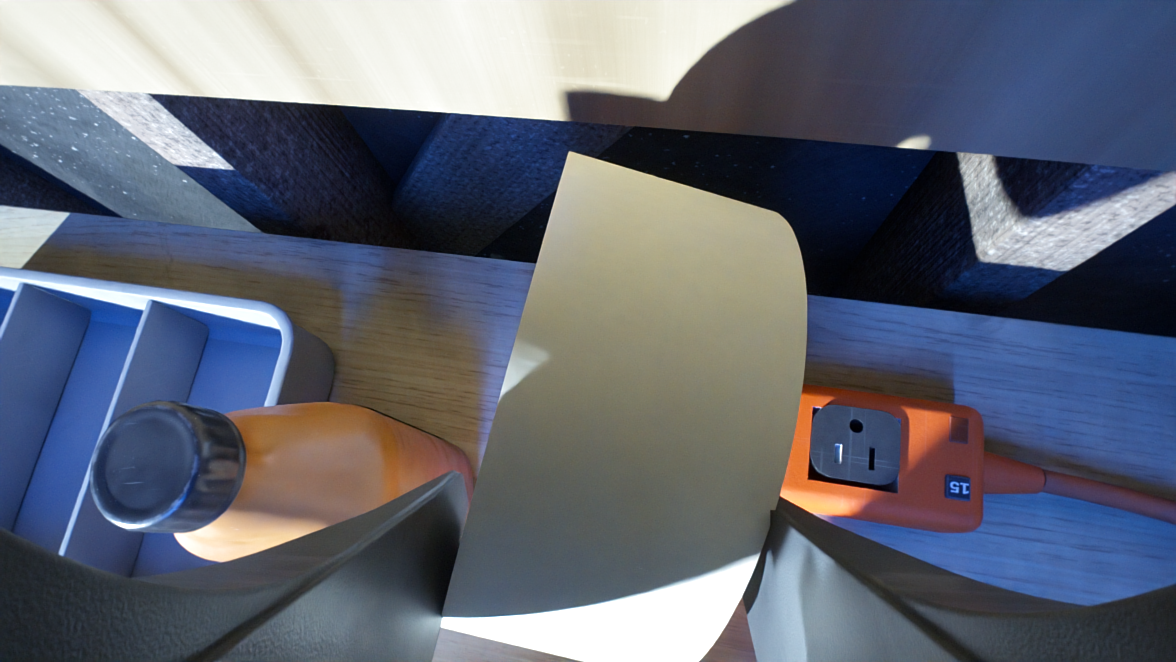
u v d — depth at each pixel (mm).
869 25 148
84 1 187
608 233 117
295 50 194
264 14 180
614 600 113
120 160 559
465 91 200
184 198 621
